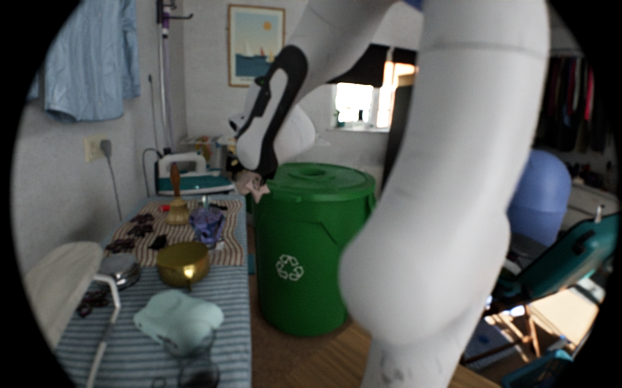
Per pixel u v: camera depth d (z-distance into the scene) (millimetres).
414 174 220
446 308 190
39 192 541
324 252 1258
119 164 1010
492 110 183
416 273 184
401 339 196
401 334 192
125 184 1065
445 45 192
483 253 200
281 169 1522
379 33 2517
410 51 2584
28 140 491
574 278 876
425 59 213
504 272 1110
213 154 2495
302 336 1446
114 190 963
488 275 242
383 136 2878
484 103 184
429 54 207
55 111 536
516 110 181
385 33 2530
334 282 1350
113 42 715
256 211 1308
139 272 472
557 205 1375
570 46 2482
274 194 1126
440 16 192
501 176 194
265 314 1529
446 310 190
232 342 361
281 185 1208
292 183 1249
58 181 623
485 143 190
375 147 2896
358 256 212
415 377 275
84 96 583
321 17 341
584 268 814
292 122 529
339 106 2764
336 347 548
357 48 373
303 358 1307
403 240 198
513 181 200
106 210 894
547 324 1511
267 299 1459
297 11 2277
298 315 1383
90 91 608
